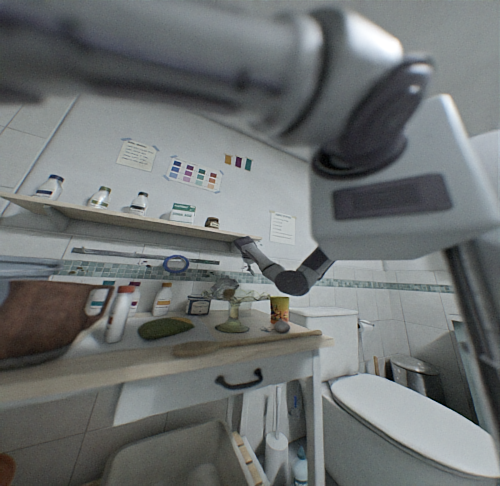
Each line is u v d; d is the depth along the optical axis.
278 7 0.682
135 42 0.091
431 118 0.232
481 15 0.674
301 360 0.484
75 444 0.561
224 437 0.601
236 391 0.391
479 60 0.806
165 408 0.329
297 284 0.501
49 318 0.305
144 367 0.308
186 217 0.812
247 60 0.111
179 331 0.467
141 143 0.923
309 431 0.460
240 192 1.134
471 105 1.003
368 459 0.593
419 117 0.240
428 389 1.050
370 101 0.154
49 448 0.536
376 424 0.569
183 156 1.017
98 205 0.692
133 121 0.937
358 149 0.202
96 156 0.813
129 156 0.878
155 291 0.769
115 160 0.846
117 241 0.755
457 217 0.186
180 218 0.803
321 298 1.195
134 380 0.320
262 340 0.447
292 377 0.459
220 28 0.099
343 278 1.350
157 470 0.540
